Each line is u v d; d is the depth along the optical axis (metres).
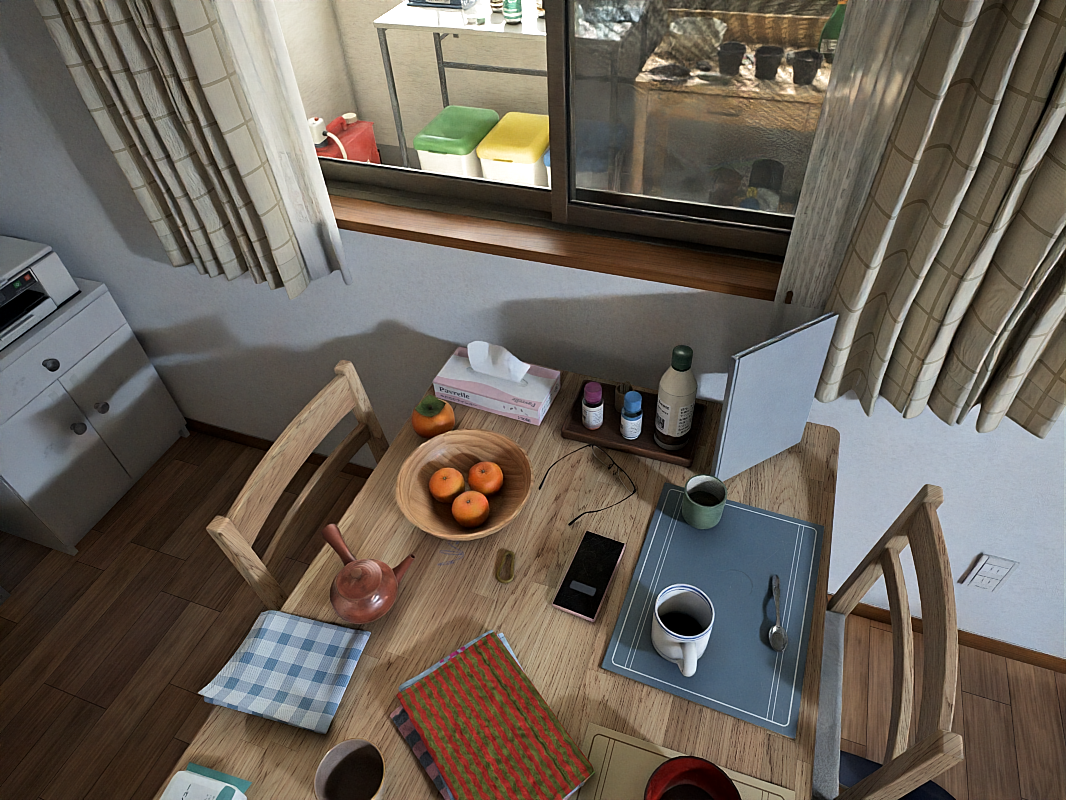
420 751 0.958
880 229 0.991
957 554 1.575
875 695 1.702
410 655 1.067
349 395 1.422
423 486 1.269
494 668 1.016
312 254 1.531
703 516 1.151
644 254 1.345
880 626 1.825
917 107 0.884
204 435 2.425
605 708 0.998
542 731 0.951
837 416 1.422
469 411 1.430
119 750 1.695
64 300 1.894
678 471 1.295
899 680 1.066
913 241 1.024
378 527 1.237
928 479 1.454
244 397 2.181
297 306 1.781
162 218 1.558
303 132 1.301
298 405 2.104
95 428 2.046
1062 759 1.587
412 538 1.218
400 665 1.057
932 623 1.020
